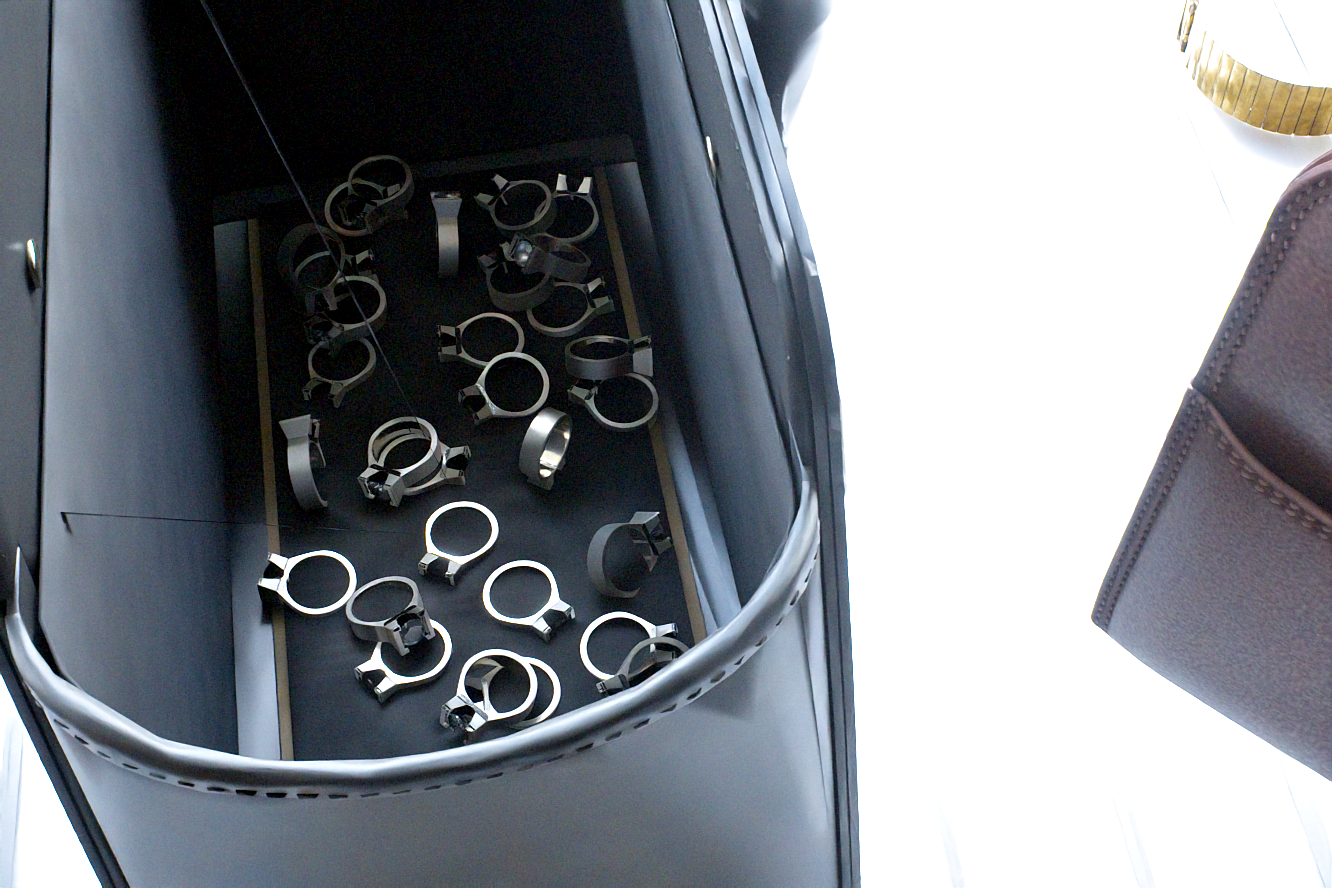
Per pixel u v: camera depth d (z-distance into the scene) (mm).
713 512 519
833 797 349
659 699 254
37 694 258
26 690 263
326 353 550
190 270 507
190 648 415
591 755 262
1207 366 325
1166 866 459
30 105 324
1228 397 327
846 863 376
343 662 489
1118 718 483
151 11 494
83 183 356
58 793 301
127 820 283
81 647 298
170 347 446
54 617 281
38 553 284
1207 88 611
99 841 315
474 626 495
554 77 580
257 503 525
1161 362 551
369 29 552
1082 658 495
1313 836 470
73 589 298
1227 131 605
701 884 347
